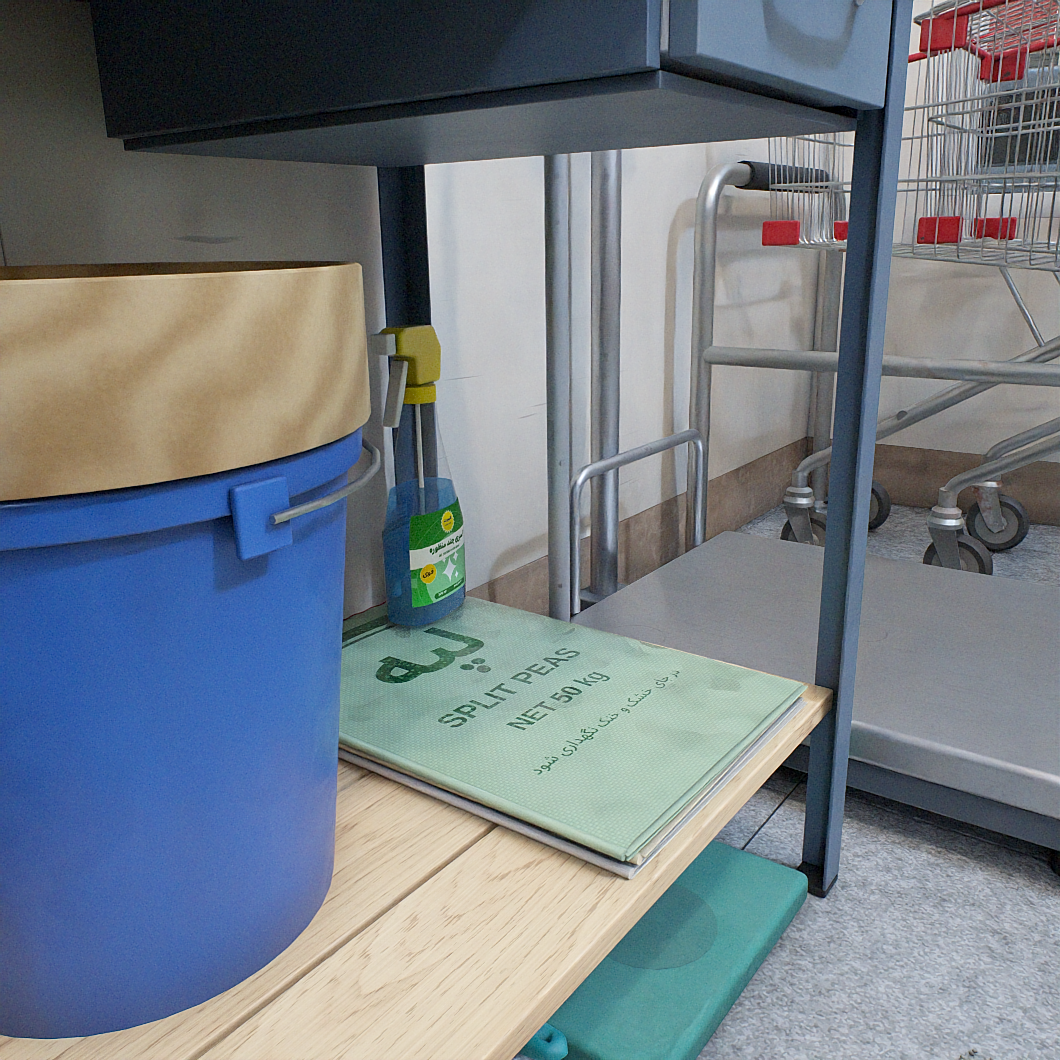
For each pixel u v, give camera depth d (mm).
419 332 826
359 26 523
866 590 1212
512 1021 462
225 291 374
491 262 1130
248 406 391
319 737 505
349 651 830
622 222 1344
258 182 856
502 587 1248
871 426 713
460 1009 470
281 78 566
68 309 341
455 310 1093
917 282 1853
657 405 1506
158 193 781
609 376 1228
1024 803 811
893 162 661
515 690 753
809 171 1582
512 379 1197
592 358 1232
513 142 683
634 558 1523
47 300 337
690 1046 640
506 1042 455
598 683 761
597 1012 663
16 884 422
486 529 1202
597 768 641
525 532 1271
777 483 1960
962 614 1131
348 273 448
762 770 683
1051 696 929
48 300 337
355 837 607
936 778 851
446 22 489
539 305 1219
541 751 662
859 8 574
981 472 1394
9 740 395
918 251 1467
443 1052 445
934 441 1905
